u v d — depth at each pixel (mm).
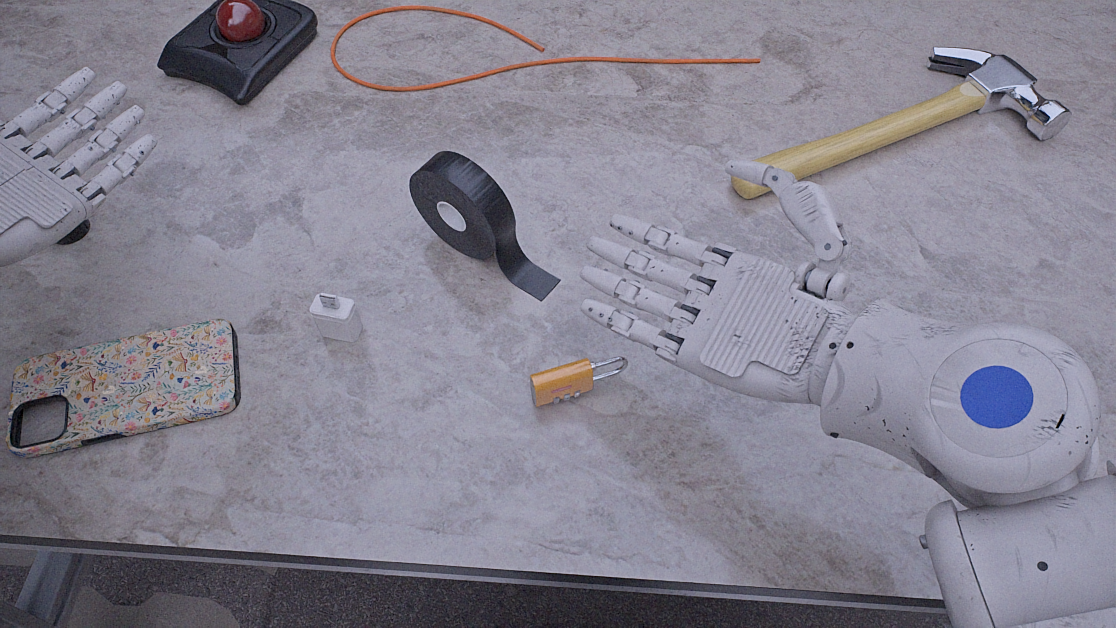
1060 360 363
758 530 549
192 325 621
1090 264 668
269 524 551
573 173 720
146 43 811
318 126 750
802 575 533
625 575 533
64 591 1063
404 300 648
